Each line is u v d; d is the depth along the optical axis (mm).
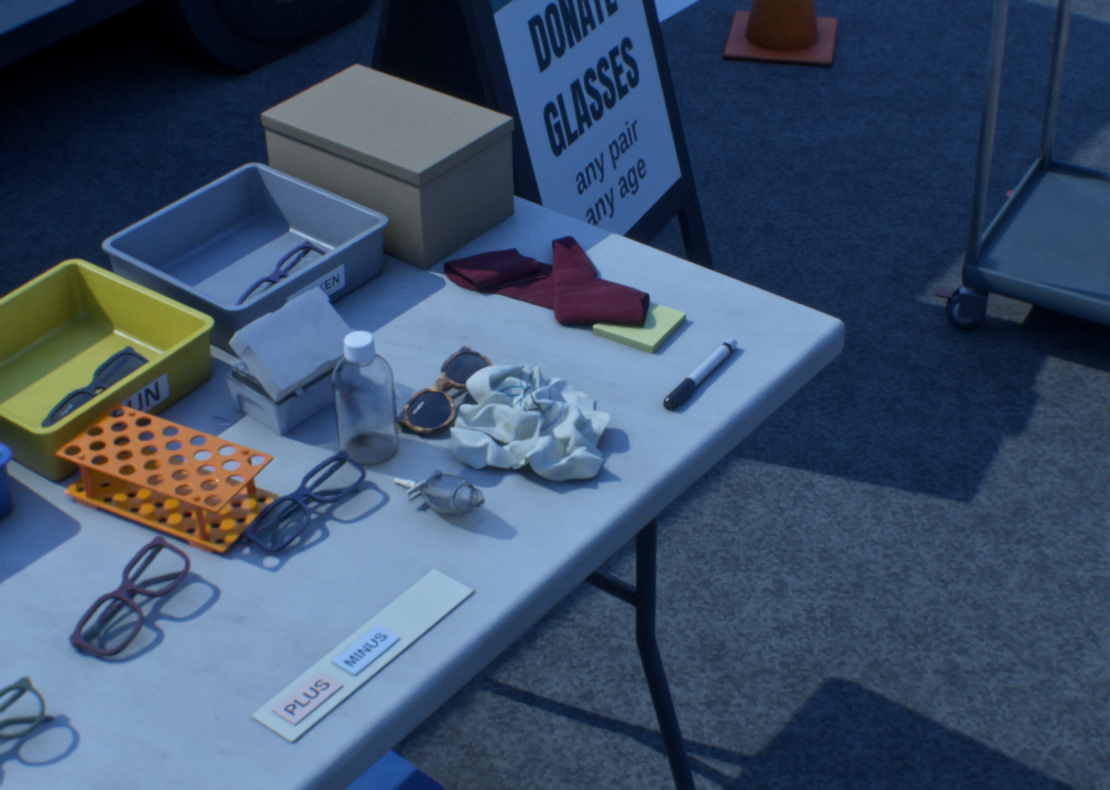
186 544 1736
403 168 2072
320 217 2169
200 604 1666
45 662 1604
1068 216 3442
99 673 1592
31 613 1657
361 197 2147
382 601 1668
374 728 1541
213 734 1531
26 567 1710
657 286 2100
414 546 1731
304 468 1831
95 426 1799
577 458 1800
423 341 2015
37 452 1800
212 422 1897
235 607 1663
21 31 3713
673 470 1826
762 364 1969
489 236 2198
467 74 3279
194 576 1698
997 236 3383
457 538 1740
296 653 1612
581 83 3073
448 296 2090
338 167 2148
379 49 2915
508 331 2029
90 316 2057
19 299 1982
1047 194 3512
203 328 1915
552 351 1995
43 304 2014
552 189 3011
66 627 1641
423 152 2100
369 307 2073
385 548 1729
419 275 2128
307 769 1498
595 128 3120
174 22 4129
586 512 1769
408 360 1985
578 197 3083
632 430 1876
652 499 1802
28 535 1749
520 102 2914
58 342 2020
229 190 2192
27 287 1990
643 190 3275
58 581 1694
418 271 2135
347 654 1605
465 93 3313
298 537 1743
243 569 1706
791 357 1979
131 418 1808
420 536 1743
